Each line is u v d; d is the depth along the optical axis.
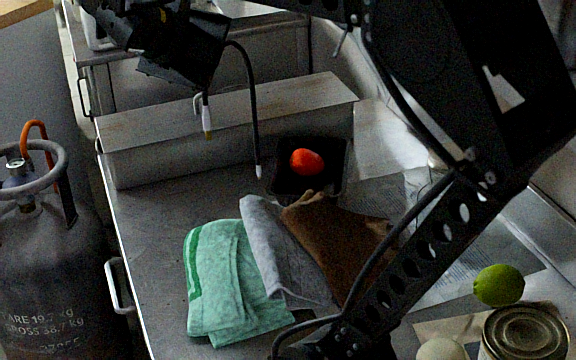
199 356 0.953
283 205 1.205
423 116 1.382
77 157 2.258
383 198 1.243
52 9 2.011
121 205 1.265
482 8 0.407
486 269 0.987
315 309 1.019
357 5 0.485
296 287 0.992
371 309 0.667
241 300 0.977
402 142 1.401
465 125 0.415
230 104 1.381
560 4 0.556
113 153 1.263
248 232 1.060
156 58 0.796
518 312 0.834
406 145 1.390
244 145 1.344
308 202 1.102
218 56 0.819
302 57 1.968
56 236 1.602
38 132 2.103
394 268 0.566
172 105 1.391
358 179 1.298
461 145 0.424
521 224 1.131
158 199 1.276
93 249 1.646
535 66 0.452
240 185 1.301
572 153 0.994
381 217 1.197
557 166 1.035
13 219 1.633
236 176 1.327
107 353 1.764
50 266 1.568
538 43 0.443
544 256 1.085
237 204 1.251
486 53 0.421
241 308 0.974
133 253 1.148
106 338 1.752
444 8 0.393
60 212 1.661
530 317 0.826
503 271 0.969
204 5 1.826
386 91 1.123
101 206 2.754
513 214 1.148
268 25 1.887
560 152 1.021
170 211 1.243
